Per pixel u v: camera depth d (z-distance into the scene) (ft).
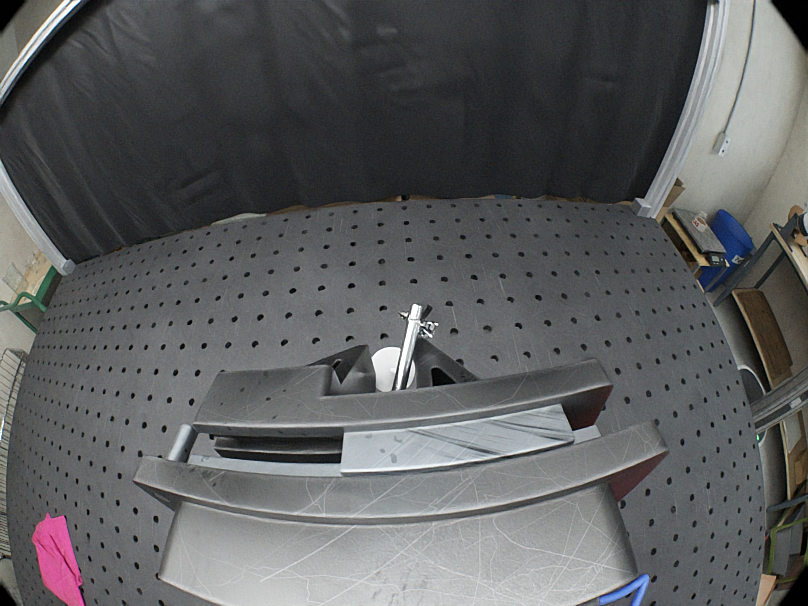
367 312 1.538
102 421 1.153
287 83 1.307
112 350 1.438
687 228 4.053
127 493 0.941
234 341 1.465
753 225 4.057
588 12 0.893
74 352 1.424
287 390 0.192
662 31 0.781
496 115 1.546
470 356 1.377
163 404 1.250
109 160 1.366
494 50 1.191
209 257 1.850
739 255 3.728
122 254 2.008
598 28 0.962
